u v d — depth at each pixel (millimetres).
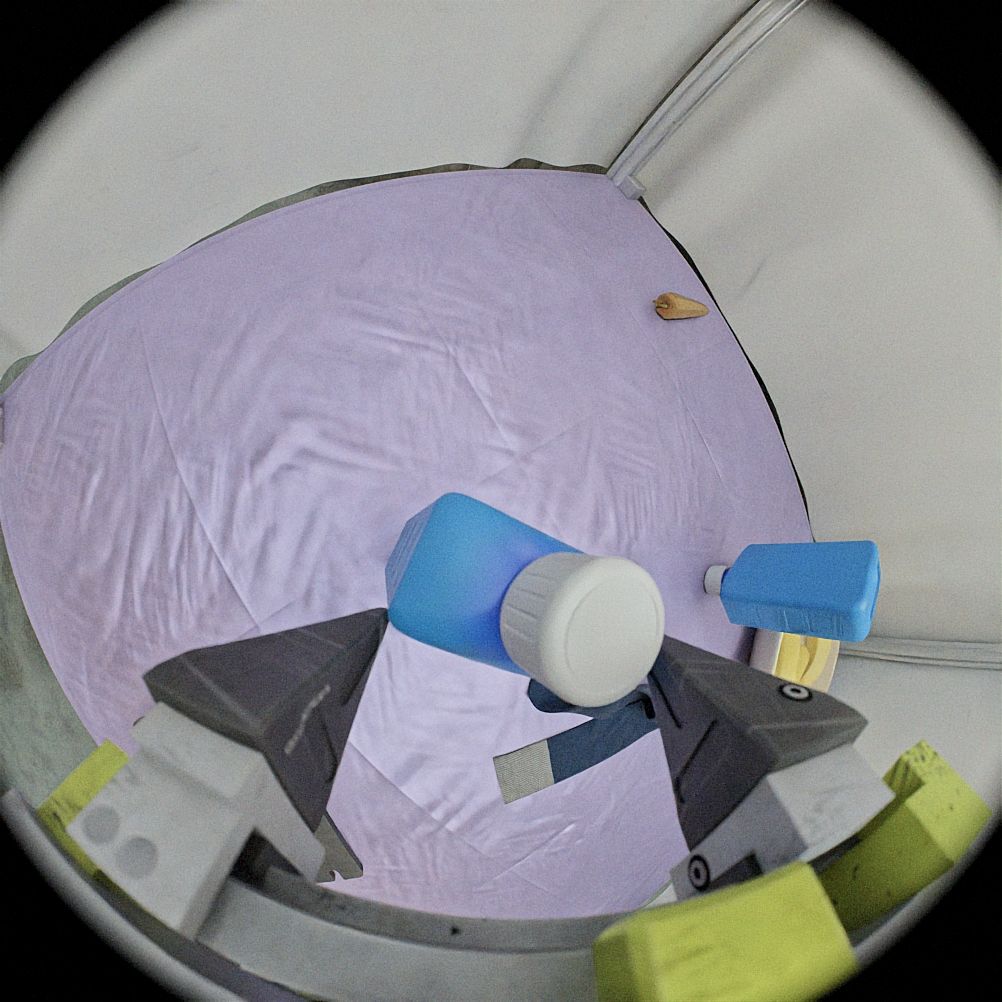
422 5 74
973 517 172
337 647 60
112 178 66
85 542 128
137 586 145
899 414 246
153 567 152
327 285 216
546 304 284
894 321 204
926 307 157
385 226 238
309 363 207
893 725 233
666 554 296
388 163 232
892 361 231
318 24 63
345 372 216
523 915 195
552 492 260
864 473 329
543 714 236
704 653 69
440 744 206
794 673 270
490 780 213
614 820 246
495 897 191
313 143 169
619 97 223
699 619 306
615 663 62
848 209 175
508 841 208
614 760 253
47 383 113
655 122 256
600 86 203
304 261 210
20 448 99
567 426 273
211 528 172
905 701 244
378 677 199
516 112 216
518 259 281
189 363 173
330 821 161
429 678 211
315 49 83
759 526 365
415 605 84
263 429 192
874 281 200
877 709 280
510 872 202
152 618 146
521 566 88
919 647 266
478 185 281
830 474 382
